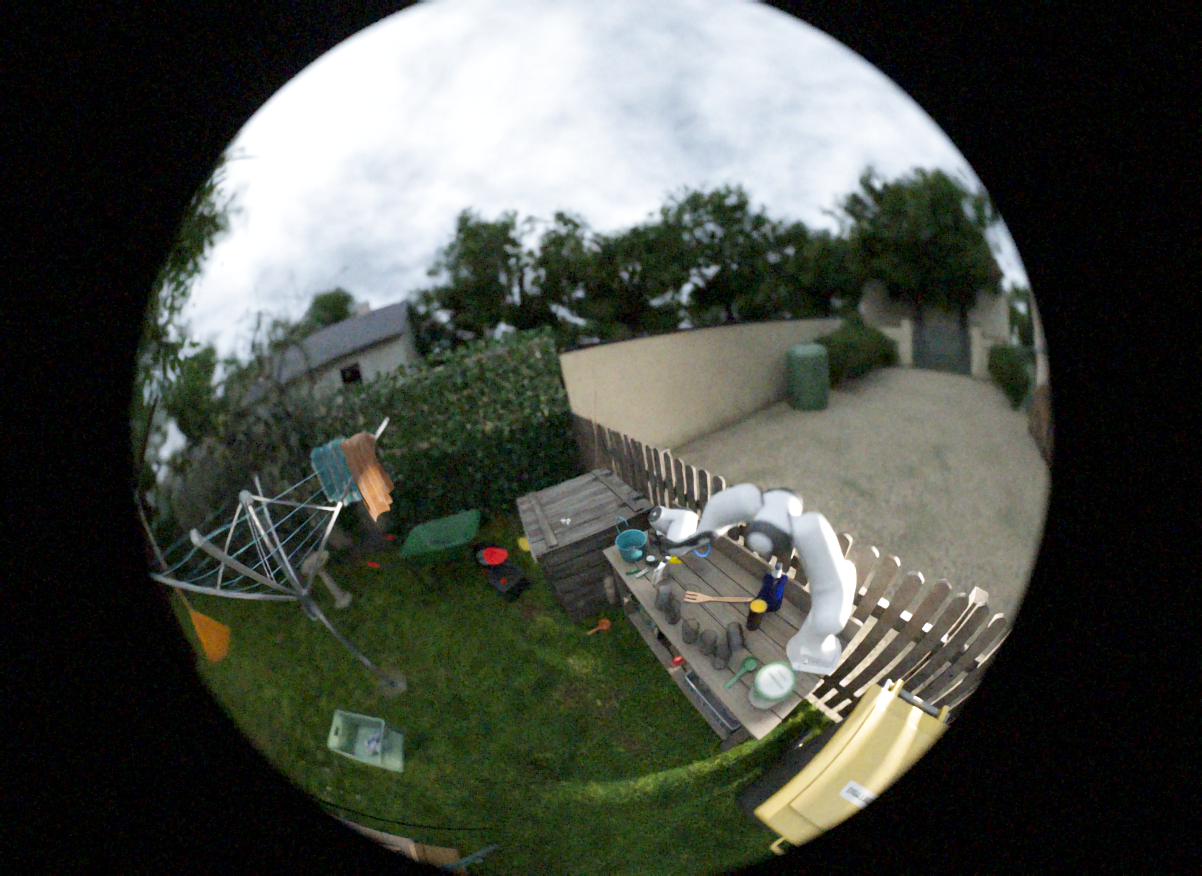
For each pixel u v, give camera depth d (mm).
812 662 477
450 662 1415
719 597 923
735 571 1037
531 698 1152
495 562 2071
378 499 1174
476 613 1940
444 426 3096
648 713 974
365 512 2866
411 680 1189
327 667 1046
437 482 3102
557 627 1713
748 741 602
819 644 469
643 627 1402
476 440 3175
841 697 477
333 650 1263
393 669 1258
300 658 984
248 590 1529
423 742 717
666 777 549
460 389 3093
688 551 841
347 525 2774
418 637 1616
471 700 1122
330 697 754
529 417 3432
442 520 2580
